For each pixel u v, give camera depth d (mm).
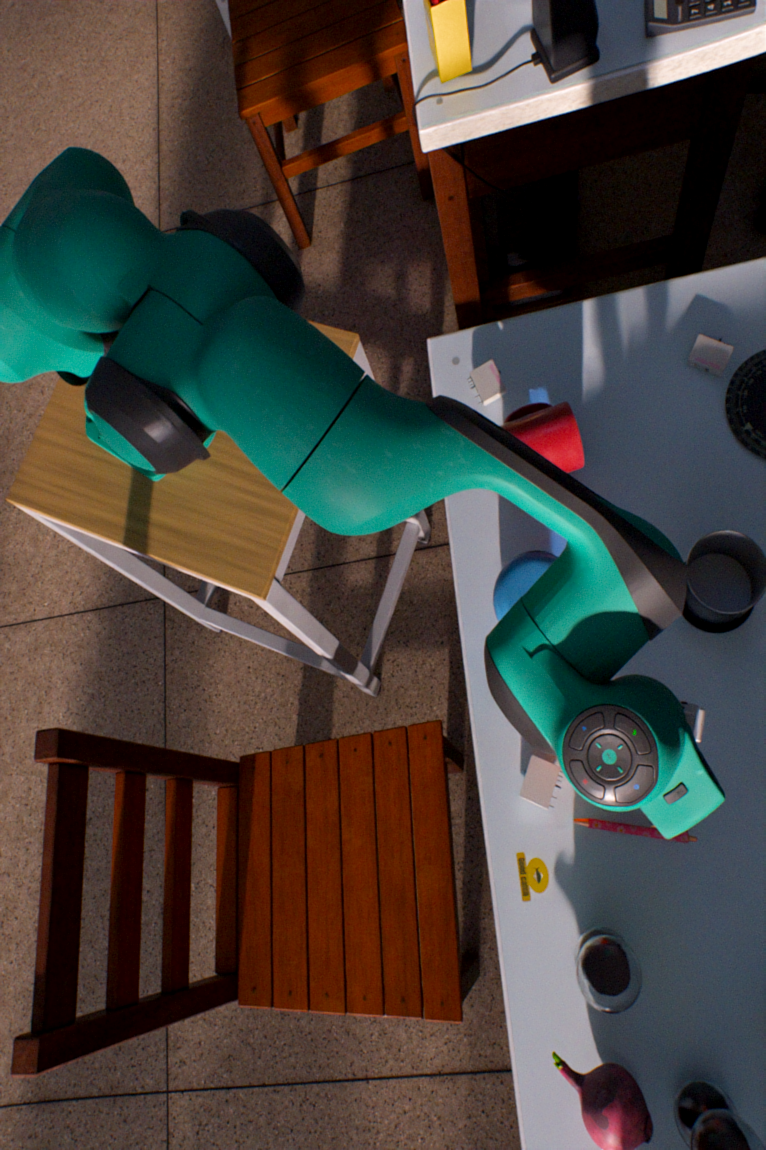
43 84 2606
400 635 1864
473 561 1082
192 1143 1684
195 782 1311
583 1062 904
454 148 1412
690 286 1113
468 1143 1571
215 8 2520
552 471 616
